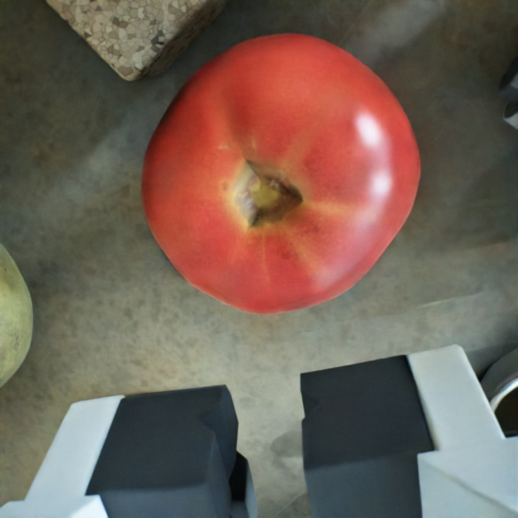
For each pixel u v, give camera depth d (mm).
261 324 217
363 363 62
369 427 52
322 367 217
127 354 229
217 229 148
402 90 187
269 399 225
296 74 140
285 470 232
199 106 147
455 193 193
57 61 202
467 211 194
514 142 185
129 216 214
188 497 50
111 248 218
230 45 192
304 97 139
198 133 146
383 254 202
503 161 188
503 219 193
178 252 155
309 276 151
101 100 204
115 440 57
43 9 198
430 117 188
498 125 185
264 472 234
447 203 194
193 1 162
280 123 139
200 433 56
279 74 140
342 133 138
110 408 62
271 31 188
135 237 215
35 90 206
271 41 149
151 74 183
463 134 187
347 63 147
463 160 190
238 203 148
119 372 232
